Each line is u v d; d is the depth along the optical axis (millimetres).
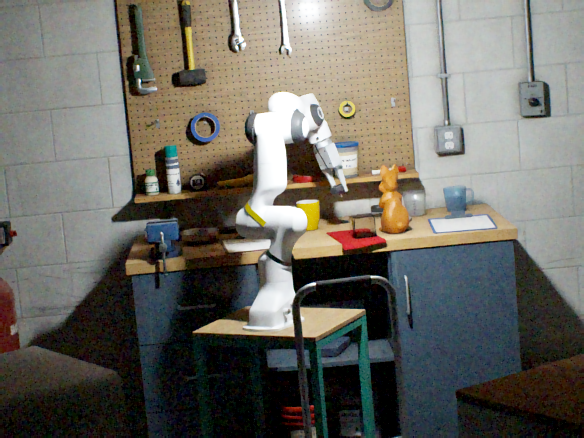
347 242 5138
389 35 5633
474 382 5245
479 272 5184
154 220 5727
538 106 5671
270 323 4744
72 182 5691
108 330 5786
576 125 5740
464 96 5704
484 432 3552
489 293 5198
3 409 3529
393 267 5168
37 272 5739
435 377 5236
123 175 5695
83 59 5620
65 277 5747
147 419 5215
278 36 5616
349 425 5450
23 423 3554
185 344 5179
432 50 5671
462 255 5172
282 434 5405
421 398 5246
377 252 5571
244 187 5604
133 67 5566
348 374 5646
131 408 5839
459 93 5701
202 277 5145
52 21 5593
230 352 5191
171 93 5632
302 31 5617
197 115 5605
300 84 5648
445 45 5670
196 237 5371
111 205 5711
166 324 5166
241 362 5198
